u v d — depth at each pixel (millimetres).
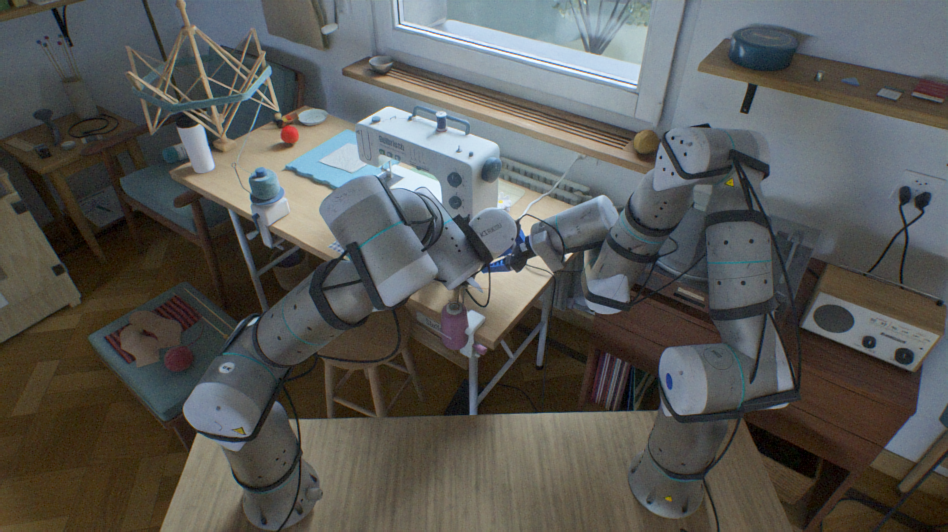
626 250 1168
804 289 1520
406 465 1291
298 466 1156
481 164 1439
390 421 1377
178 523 1192
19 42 2421
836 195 1533
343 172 1891
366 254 801
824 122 1455
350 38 2276
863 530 1753
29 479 1876
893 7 1255
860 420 1325
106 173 2918
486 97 1987
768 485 1256
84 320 2412
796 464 1759
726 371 969
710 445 1055
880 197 1473
